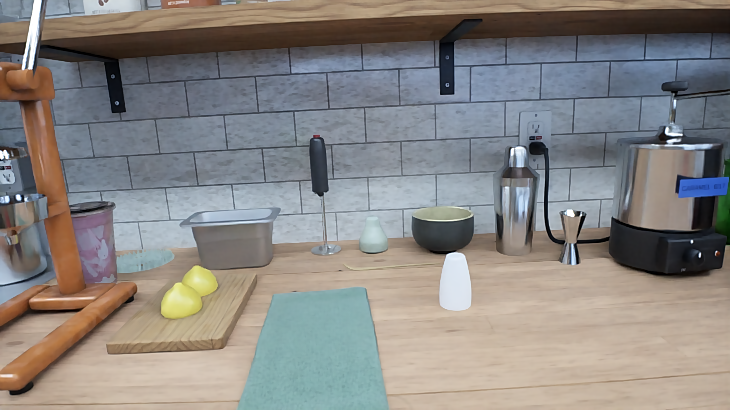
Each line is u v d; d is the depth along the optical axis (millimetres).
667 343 495
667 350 481
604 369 456
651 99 902
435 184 942
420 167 933
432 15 631
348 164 931
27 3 849
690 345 487
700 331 515
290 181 938
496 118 910
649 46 877
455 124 913
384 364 490
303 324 582
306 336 550
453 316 593
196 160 926
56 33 631
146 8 730
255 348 536
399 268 782
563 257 764
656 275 688
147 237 966
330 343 531
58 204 621
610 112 908
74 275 654
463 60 883
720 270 691
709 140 645
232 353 526
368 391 431
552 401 412
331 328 568
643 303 597
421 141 920
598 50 879
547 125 909
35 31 541
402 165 932
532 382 442
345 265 779
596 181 943
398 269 777
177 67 882
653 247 675
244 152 923
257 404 420
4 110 898
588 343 507
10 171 871
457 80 892
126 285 680
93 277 733
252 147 921
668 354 473
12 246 776
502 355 494
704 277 669
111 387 465
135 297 706
